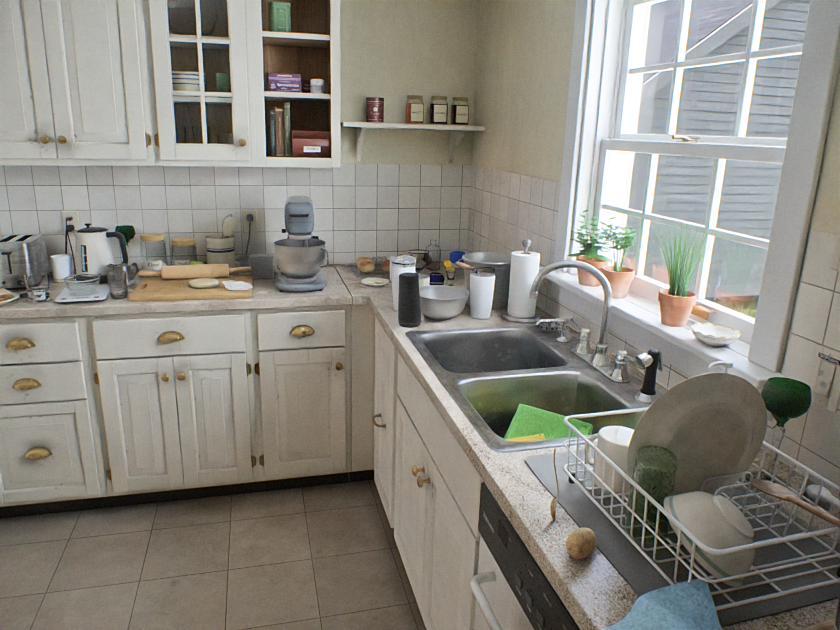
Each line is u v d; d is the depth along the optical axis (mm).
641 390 1589
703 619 839
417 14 2867
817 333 1206
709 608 845
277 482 2771
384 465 2416
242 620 2034
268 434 2592
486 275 2200
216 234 2907
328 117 2878
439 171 3090
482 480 1338
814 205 1210
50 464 2402
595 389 1704
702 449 1022
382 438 2432
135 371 2384
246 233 2940
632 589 924
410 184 3072
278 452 2630
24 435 2347
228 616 2048
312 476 2806
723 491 1095
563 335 2017
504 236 2739
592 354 1885
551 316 2309
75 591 2129
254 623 2023
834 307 1167
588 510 1112
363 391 2669
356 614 2077
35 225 2704
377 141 2982
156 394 2437
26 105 2302
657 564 974
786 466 1286
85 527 2473
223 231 2752
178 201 2825
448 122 3041
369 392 2677
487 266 2297
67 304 2280
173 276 2586
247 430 2564
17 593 2107
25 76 2276
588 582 937
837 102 1149
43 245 2582
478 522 1315
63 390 2336
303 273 2530
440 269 3036
